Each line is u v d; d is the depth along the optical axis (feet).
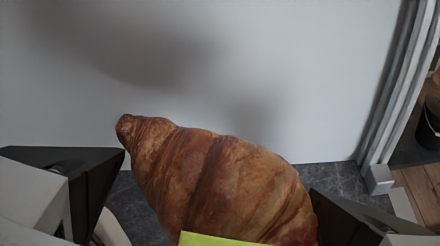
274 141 1.180
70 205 0.240
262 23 0.845
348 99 1.046
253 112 1.076
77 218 0.264
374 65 0.944
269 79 0.982
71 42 0.848
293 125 1.125
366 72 0.965
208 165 0.405
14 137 1.114
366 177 1.181
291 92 1.020
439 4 0.678
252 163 0.395
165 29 0.846
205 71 0.953
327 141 1.192
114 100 1.014
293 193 0.417
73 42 0.848
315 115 1.095
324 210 0.398
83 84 0.960
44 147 0.318
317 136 1.170
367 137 1.161
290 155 1.240
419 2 0.733
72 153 0.329
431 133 4.268
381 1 0.781
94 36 0.842
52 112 1.034
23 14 0.756
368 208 0.375
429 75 6.086
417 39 0.761
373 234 0.271
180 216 0.401
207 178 0.391
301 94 1.027
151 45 0.880
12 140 1.126
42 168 0.242
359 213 0.339
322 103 1.056
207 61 0.928
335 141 1.195
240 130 1.133
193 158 0.409
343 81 0.991
